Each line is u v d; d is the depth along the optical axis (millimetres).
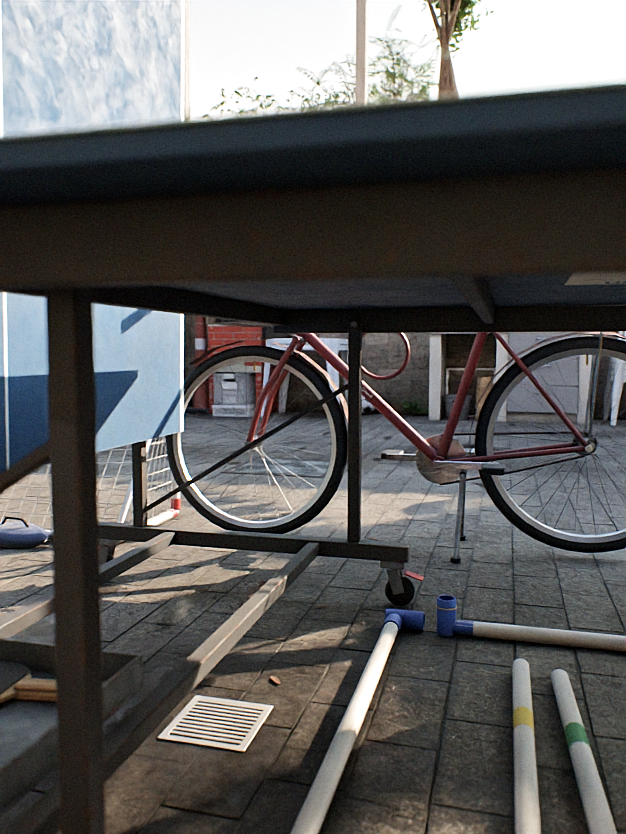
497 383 2206
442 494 3195
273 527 2433
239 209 491
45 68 1412
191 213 501
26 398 1397
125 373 1757
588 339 2125
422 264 462
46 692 967
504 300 1510
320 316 1836
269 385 2355
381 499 3089
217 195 495
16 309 1358
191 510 2864
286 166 425
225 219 494
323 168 429
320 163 418
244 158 407
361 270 473
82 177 452
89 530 624
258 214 488
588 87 347
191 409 7434
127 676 982
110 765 858
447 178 453
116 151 413
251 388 7189
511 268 448
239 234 493
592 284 1148
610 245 432
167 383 1977
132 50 1727
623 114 343
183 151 403
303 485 3407
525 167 426
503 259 449
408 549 1762
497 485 2229
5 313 1329
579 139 370
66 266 530
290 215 482
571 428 2117
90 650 630
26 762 776
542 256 442
